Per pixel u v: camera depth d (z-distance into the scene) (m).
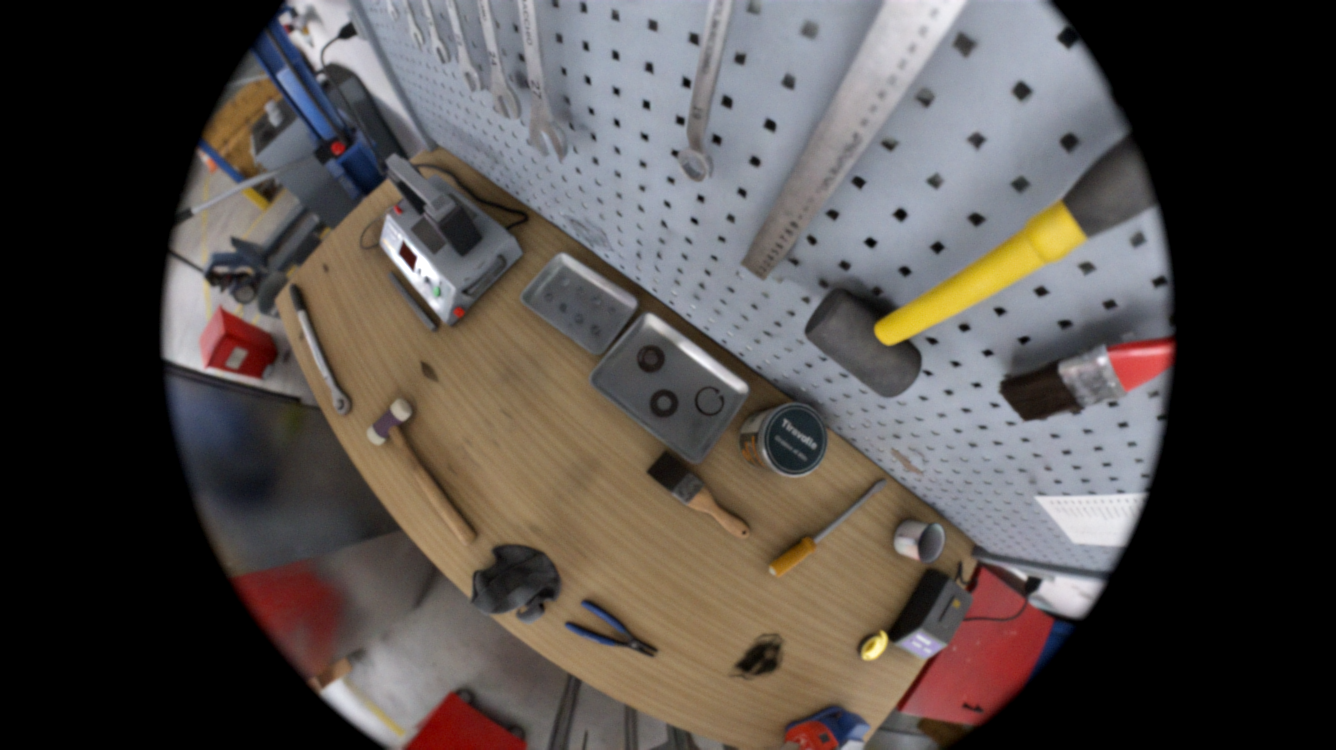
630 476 0.530
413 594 0.890
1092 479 0.160
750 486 0.542
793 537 0.514
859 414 0.432
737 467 0.552
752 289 0.379
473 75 0.286
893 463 0.474
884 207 0.191
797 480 0.553
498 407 0.543
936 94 0.113
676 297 0.532
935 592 0.425
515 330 0.595
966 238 0.160
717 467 0.549
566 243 0.671
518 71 0.296
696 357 0.609
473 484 0.489
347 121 0.710
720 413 0.582
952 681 0.377
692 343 0.587
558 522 0.488
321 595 0.392
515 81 0.315
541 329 0.601
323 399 0.486
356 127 0.724
